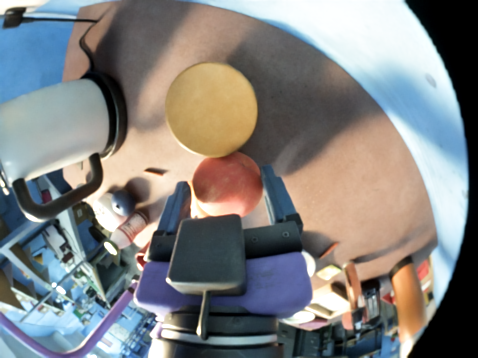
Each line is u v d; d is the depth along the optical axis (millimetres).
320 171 173
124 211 313
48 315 1703
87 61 240
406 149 90
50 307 1414
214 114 144
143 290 77
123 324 4814
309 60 124
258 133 191
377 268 164
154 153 270
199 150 166
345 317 203
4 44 243
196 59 177
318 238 210
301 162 181
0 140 100
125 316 3876
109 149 290
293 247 70
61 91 168
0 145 101
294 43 122
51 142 164
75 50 238
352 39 55
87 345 228
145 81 218
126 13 169
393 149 105
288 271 61
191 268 60
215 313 54
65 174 472
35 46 434
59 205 185
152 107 234
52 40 505
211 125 150
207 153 163
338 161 157
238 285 51
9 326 92
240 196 151
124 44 199
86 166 382
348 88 115
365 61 64
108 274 2608
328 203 183
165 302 68
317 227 204
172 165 266
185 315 56
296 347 1170
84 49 224
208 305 53
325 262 220
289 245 72
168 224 130
